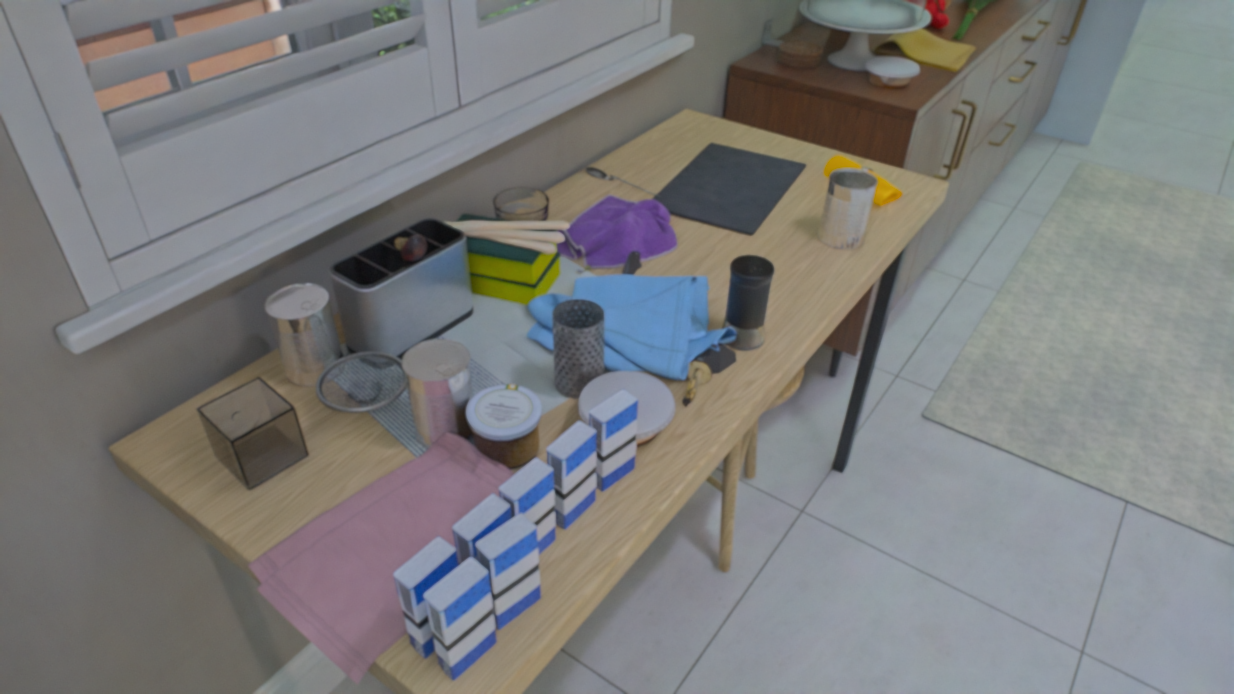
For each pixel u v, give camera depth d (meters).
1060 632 1.660
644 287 1.238
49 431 0.933
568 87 1.462
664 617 1.674
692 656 1.607
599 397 0.996
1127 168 3.342
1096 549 1.825
